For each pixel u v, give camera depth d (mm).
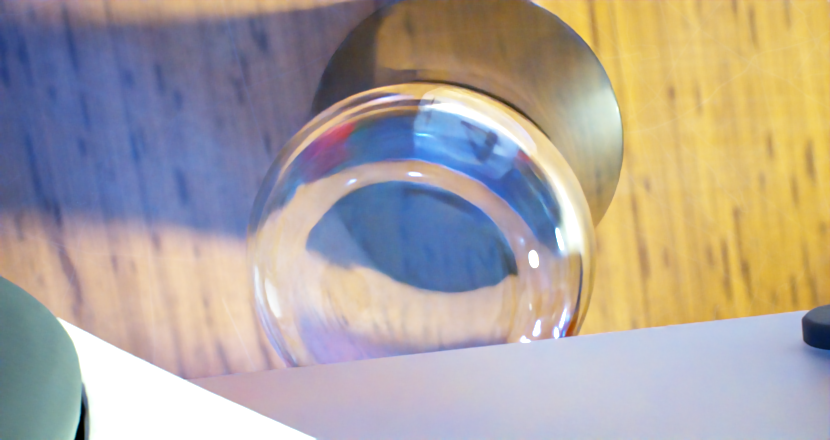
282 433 80
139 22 367
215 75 368
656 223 367
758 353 146
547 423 137
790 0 353
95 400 76
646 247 369
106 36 369
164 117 372
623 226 368
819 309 149
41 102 374
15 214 381
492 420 139
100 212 379
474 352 154
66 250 382
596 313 374
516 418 139
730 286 369
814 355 144
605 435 134
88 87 372
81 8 367
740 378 141
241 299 381
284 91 368
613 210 367
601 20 357
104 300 384
